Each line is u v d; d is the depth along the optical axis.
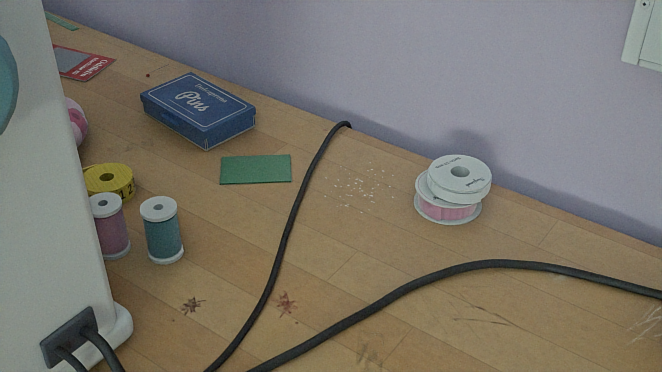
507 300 0.524
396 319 0.510
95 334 0.433
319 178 0.638
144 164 0.654
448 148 0.685
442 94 0.659
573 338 0.497
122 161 0.657
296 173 0.644
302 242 0.572
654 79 0.541
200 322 0.507
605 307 0.519
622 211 0.610
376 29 0.667
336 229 0.585
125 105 0.733
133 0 0.851
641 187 0.589
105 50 0.825
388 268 0.550
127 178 0.610
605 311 0.516
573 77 0.578
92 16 0.913
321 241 0.573
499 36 0.598
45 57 0.355
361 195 0.619
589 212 0.629
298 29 0.723
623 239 0.576
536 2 0.566
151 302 0.522
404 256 0.560
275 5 0.725
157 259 0.552
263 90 0.795
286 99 0.781
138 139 0.685
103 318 0.455
